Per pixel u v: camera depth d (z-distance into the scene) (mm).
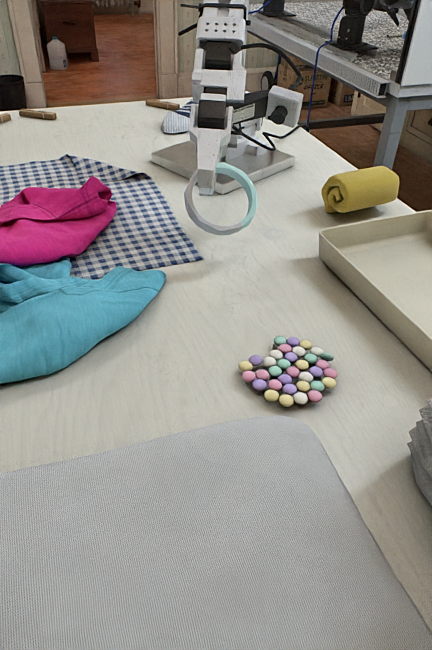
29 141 872
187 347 480
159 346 480
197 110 539
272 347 482
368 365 466
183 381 446
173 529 295
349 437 403
